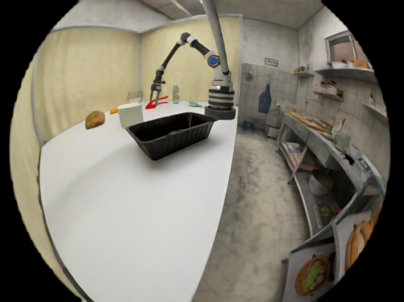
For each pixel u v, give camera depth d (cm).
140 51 99.6
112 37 58.5
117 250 8.6
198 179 21.5
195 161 26.4
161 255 9.6
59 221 7.0
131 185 18.9
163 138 21.9
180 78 109.2
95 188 16.5
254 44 200.6
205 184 20.4
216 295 35.5
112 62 76.4
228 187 130.2
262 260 56.2
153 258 9.1
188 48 89.6
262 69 229.8
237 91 95.7
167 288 6.0
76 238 6.9
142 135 31.2
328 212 56.5
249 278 44.8
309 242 34.5
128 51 86.8
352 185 44.7
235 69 89.2
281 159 181.5
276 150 201.3
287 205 100.5
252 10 117.0
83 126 53.8
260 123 302.1
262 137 263.2
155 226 13.0
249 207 105.1
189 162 26.0
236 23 63.0
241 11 133.6
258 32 176.0
